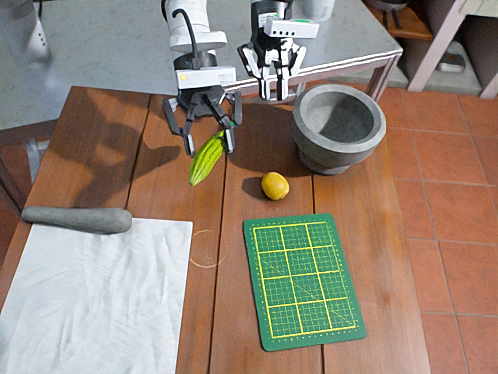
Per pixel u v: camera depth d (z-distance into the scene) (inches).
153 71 44.00
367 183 34.54
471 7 71.68
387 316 28.44
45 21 46.73
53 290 27.22
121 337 26.03
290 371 25.90
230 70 25.69
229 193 32.70
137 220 30.60
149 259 29.03
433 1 79.33
